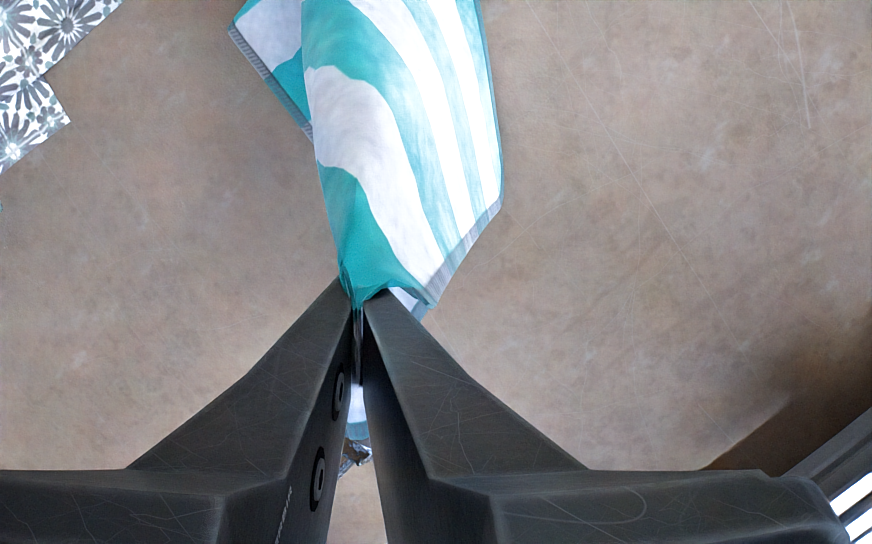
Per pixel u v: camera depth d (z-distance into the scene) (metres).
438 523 0.063
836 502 0.227
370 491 0.287
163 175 0.279
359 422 0.118
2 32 0.279
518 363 0.268
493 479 0.062
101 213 0.286
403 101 0.159
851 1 0.229
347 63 0.160
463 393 0.082
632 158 0.250
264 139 0.270
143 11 0.270
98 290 0.292
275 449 0.071
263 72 0.264
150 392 0.296
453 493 0.057
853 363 0.248
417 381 0.085
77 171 0.284
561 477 0.059
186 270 0.283
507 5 0.249
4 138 0.286
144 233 0.284
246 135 0.271
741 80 0.240
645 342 0.259
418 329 0.099
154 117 0.275
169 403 0.295
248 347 0.285
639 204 0.252
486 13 0.250
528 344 0.267
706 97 0.243
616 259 0.256
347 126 0.143
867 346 0.246
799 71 0.236
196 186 0.277
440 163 0.170
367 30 0.173
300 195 0.271
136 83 0.274
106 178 0.283
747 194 0.245
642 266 0.255
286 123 0.268
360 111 0.146
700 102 0.243
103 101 0.278
